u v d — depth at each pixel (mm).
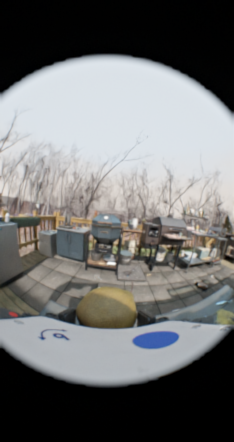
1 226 621
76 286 1109
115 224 1549
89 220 2589
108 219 1543
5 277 560
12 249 781
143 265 1934
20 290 632
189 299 672
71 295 910
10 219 1063
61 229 1804
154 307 742
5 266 611
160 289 1073
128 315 63
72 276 1330
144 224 1835
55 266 1497
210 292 564
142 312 68
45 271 1253
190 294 760
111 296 81
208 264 1442
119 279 1369
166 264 1914
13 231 818
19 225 1201
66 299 820
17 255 859
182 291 893
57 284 1045
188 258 1624
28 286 774
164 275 1454
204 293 626
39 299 660
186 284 1026
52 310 240
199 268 1405
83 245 1812
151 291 1068
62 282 1121
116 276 1498
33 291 736
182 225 1526
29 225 1464
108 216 1593
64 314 53
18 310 351
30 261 1369
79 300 856
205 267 1353
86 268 1589
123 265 1853
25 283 797
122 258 1918
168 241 1557
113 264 1626
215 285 630
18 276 825
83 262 1881
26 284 789
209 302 165
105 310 64
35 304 561
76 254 1810
